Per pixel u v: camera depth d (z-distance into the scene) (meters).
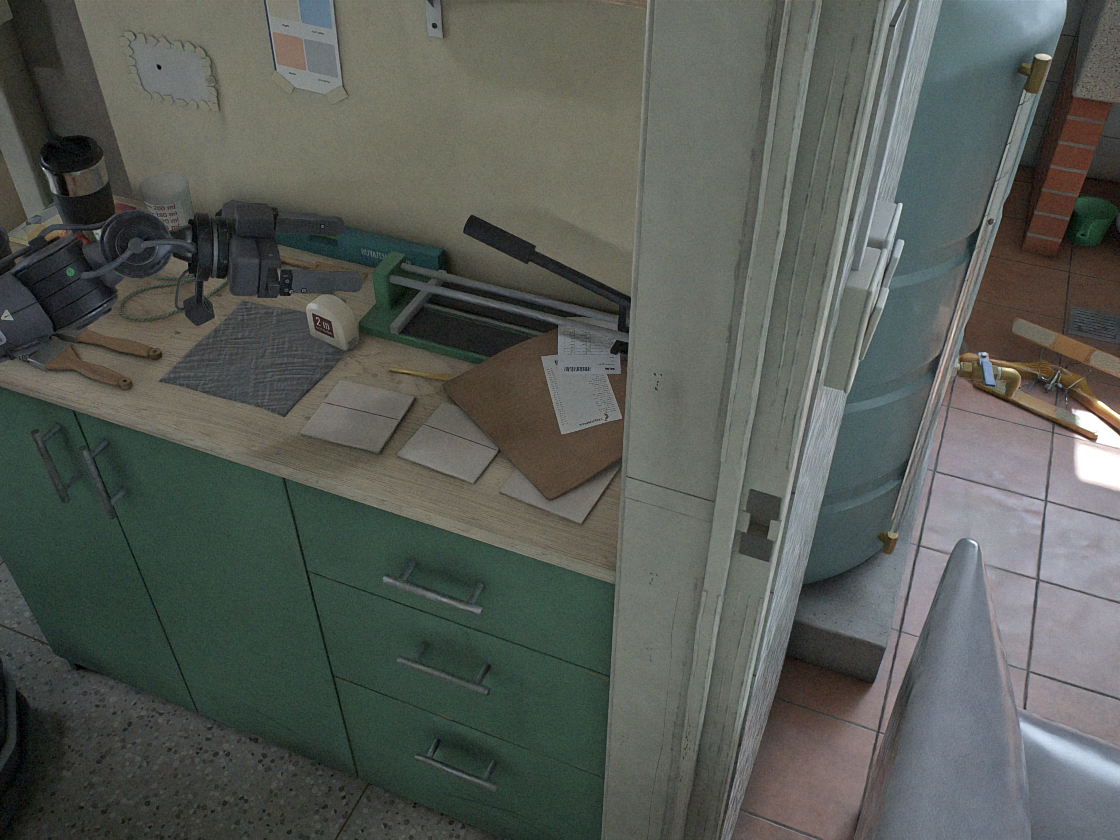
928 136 1.446
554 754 1.523
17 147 1.806
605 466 1.279
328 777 1.930
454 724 1.585
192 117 1.621
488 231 1.385
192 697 1.912
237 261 1.052
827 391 1.065
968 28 1.402
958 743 1.180
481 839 1.842
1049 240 3.152
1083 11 3.206
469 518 1.242
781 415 0.909
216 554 1.544
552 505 1.248
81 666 2.107
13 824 1.865
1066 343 2.722
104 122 1.811
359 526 1.351
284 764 1.950
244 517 1.448
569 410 1.356
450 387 1.402
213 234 1.067
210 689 1.857
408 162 1.512
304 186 1.619
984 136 1.493
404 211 1.572
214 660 1.775
